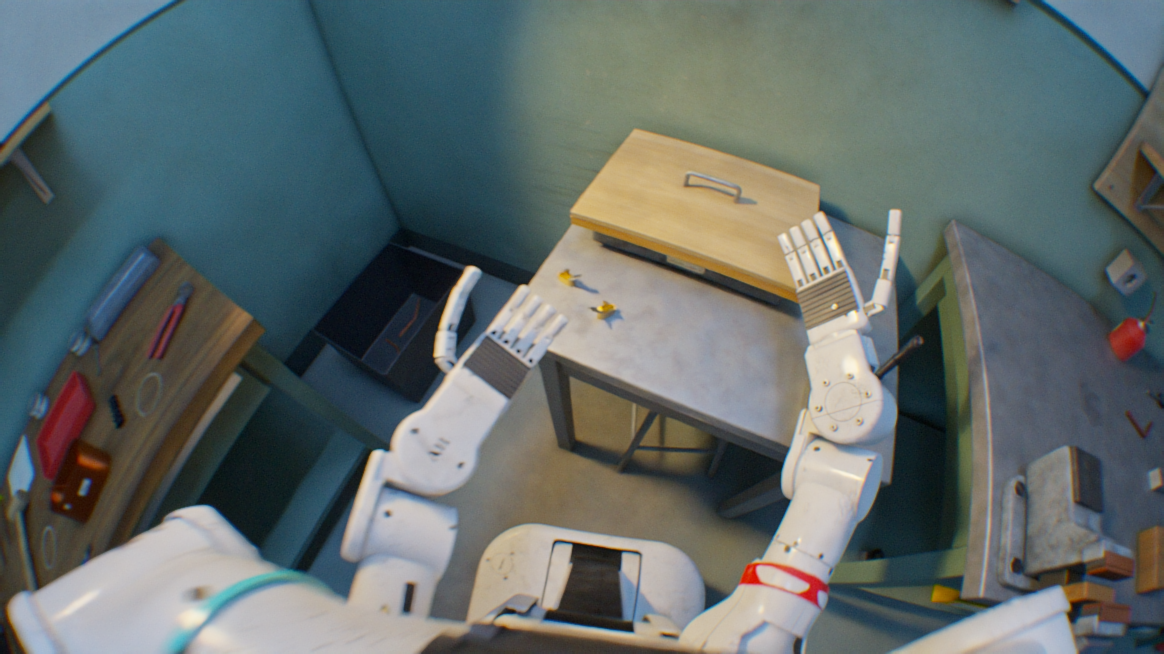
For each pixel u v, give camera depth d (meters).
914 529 0.907
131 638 0.051
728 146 0.800
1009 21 0.304
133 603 0.066
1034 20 0.269
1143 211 0.277
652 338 0.632
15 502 0.282
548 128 0.980
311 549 1.097
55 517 0.329
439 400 0.375
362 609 0.110
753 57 0.619
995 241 0.593
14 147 0.227
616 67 0.764
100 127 0.490
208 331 0.565
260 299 1.181
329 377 1.471
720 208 0.675
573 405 1.393
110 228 0.613
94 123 0.470
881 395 0.322
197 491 0.557
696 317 0.652
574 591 0.567
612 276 0.704
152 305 0.612
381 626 0.099
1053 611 0.077
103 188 0.559
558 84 0.858
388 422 1.366
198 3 0.572
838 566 0.663
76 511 0.323
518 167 1.142
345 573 1.062
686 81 0.724
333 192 1.324
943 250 0.690
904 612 0.899
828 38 0.521
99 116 0.475
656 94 0.778
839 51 0.529
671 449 1.091
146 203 0.695
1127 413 0.336
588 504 1.203
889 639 0.859
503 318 0.507
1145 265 0.330
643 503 1.198
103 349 0.550
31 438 0.408
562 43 0.764
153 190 0.702
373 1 0.816
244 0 0.686
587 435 1.332
